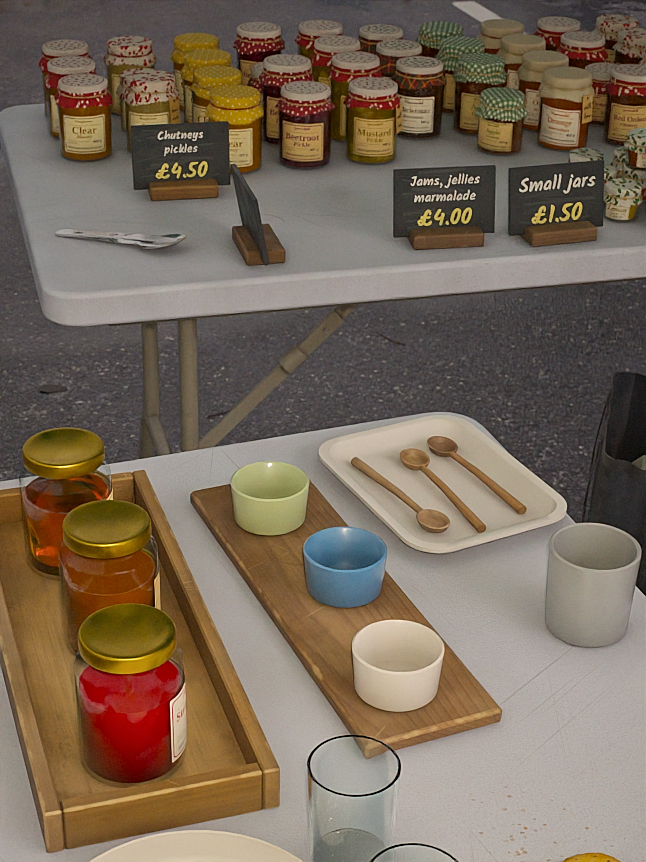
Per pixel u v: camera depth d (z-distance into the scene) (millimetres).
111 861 1019
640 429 2404
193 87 2267
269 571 1321
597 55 2467
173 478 1478
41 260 1927
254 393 2387
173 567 1288
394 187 1971
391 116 2230
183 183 2121
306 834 1069
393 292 1945
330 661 1215
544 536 1403
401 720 1154
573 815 1089
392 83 2235
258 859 1025
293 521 1366
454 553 1376
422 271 1941
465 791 1109
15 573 1323
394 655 1207
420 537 1390
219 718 1163
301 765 1130
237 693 1144
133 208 2087
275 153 2290
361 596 1270
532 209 2003
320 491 1463
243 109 2165
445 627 1280
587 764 1136
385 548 1283
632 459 2429
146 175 2120
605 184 2078
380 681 1147
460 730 1160
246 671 1224
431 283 1952
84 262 1924
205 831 1043
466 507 1418
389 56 2393
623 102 2314
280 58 2293
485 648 1256
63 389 3238
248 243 1939
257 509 1351
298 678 1218
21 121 2399
